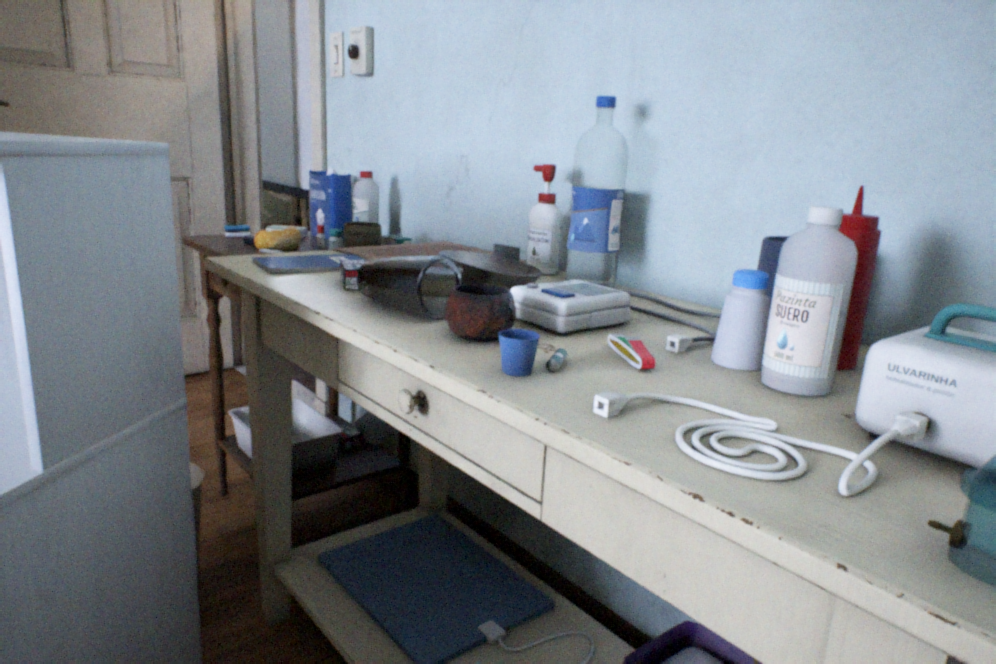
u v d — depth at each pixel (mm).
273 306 1246
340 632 1275
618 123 1263
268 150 3407
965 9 846
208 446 2299
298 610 1543
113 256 897
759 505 506
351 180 2042
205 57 2676
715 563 582
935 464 591
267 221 6873
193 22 2625
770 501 513
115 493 947
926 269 911
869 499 524
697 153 1146
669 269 1218
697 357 856
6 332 1088
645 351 805
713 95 1111
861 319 822
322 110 2094
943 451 585
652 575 637
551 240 1311
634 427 633
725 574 576
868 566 439
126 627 999
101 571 938
